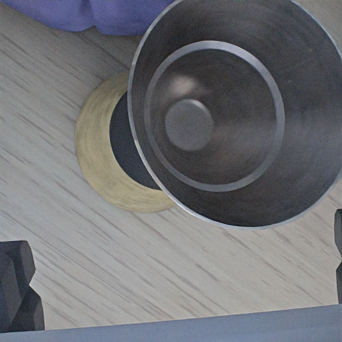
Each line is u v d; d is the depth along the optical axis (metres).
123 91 0.224
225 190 0.186
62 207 0.234
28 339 0.058
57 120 0.235
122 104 0.219
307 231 0.261
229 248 0.251
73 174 0.236
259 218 0.171
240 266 0.252
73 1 0.215
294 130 0.189
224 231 0.251
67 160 0.235
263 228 0.167
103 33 0.235
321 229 0.262
